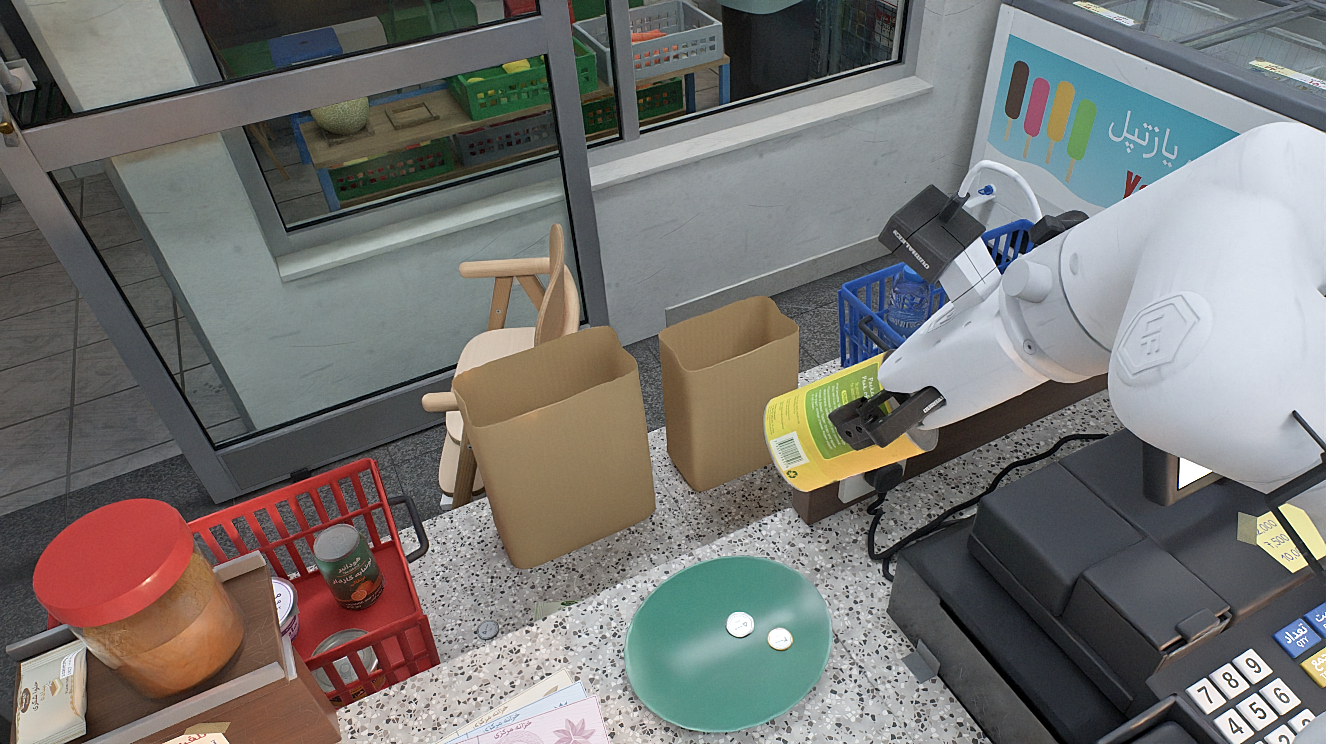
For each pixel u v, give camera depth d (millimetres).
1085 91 2256
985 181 2705
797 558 936
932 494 992
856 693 818
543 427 1034
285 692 733
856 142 2567
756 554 942
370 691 998
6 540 2181
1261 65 1948
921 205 487
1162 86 2056
